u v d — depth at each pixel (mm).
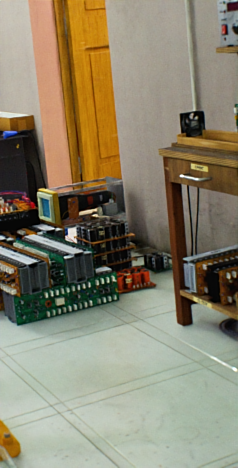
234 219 3245
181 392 2331
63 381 2494
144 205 3910
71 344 2789
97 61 5043
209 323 2844
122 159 4038
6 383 2526
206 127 3316
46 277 3030
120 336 2814
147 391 2361
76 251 3085
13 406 2359
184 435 2084
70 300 3109
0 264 3060
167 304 3087
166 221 3743
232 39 2744
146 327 2872
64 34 4918
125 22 3780
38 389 2456
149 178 3821
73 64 4928
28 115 5011
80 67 4953
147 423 2169
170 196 2769
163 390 2356
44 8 4844
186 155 2612
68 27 4898
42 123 4925
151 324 2896
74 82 4953
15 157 4900
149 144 3767
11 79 5267
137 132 3852
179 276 2809
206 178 2498
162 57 3535
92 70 5023
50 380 2512
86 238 3476
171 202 2769
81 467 1983
